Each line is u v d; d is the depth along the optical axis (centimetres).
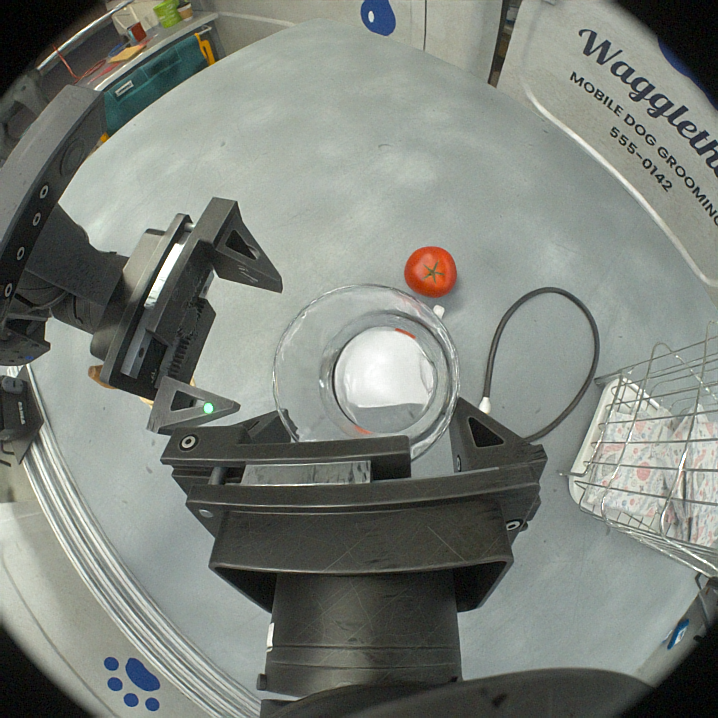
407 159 48.3
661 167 47.2
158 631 35.1
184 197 49.1
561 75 51.2
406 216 46.0
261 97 53.9
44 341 18.0
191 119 54.0
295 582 7.8
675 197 49.0
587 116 55.5
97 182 52.7
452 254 44.6
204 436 11.3
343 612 6.6
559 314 42.3
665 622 29.5
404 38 71.6
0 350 15.1
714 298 52.7
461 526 7.9
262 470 10.2
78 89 7.1
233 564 7.6
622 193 46.4
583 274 43.3
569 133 64.0
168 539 38.5
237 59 58.9
